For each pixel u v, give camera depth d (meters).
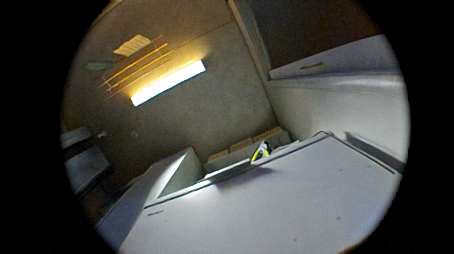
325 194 0.424
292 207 0.437
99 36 1.975
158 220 0.644
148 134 2.384
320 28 1.999
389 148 0.439
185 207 0.662
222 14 1.956
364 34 1.999
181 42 2.044
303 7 1.927
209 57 2.102
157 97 2.236
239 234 0.426
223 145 2.440
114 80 2.159
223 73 2.159
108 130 2.363
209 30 2.009
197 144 2.432
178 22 1.973
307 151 0.663
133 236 0.591
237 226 0.457
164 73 2.149
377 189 0.348
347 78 0.514
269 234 0.387
